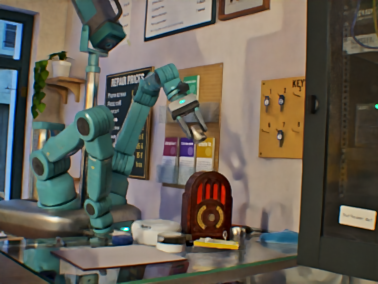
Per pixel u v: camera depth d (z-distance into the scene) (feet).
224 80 6.674
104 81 9.224
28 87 10.561
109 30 5.659
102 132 4.579
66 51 10.657
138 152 8.066
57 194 5.241
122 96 8.571
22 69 10.481
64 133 4.810
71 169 10.058
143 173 7.915
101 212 4.905
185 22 7.349
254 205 6.101
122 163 6.311
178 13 7.500
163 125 7.680
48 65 10.534
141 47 8.319
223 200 4.924
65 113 10.457
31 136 10.284
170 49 7.674
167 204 7.470
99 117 4.518
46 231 5.108
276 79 5.890
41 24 10.406
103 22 5.701
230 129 6.523
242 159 6.317
